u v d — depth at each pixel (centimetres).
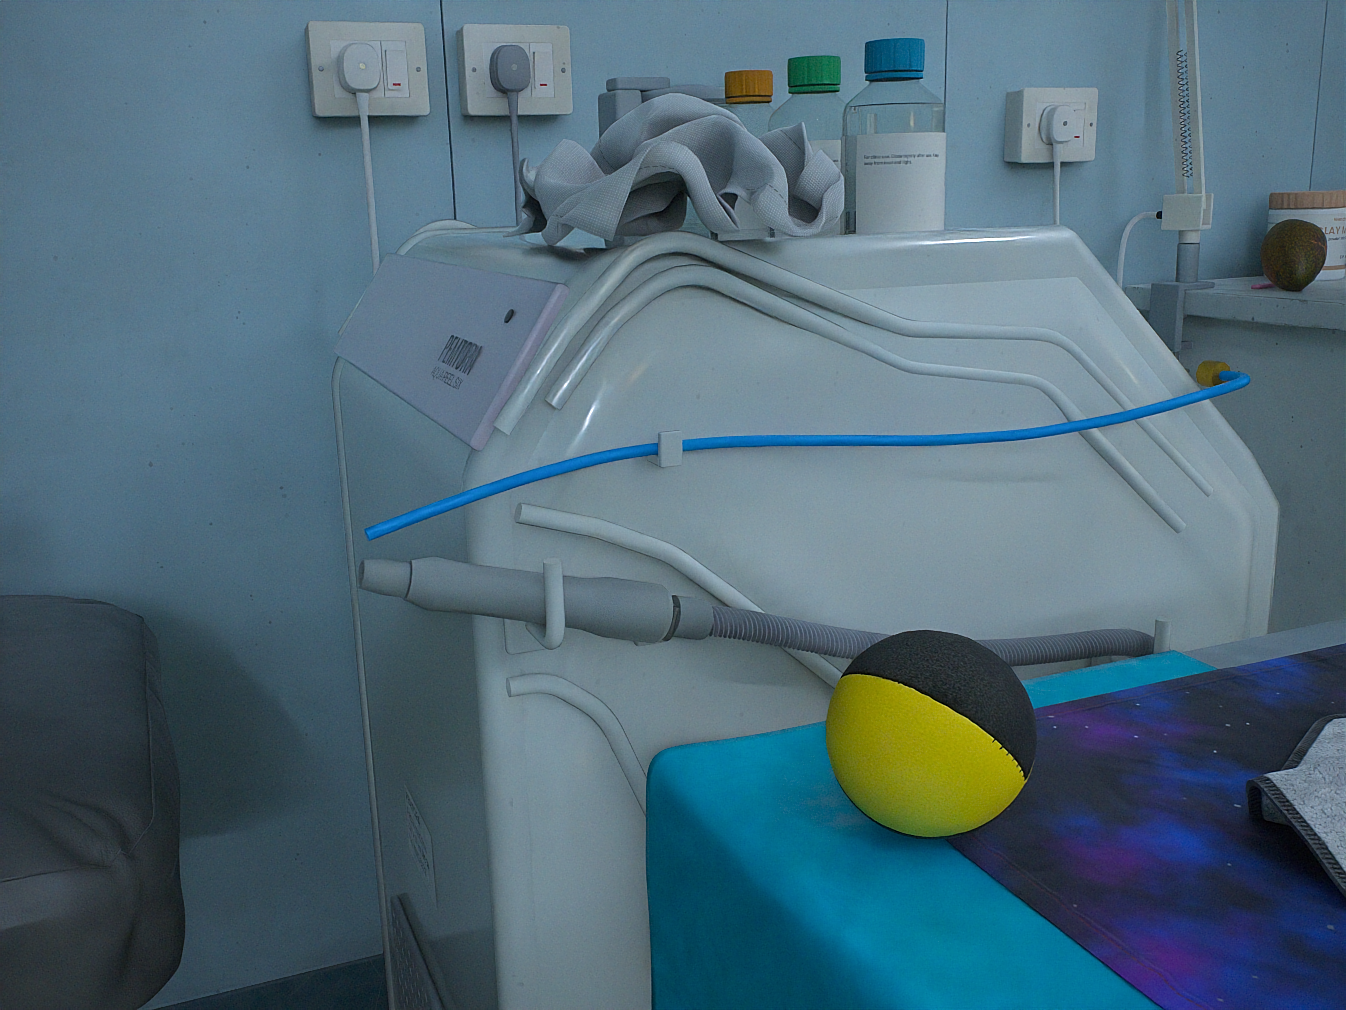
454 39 130.2
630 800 68.1
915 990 32.5
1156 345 76.2
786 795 43.4
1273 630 155.1
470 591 58.3
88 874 69.2
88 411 124.7
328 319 131.4
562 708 65.6
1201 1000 32.0
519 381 62.5
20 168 118.1
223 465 130.6
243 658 135.6
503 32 128.4
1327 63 174.4
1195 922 35.3
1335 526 145.2
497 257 78.2
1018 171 159.3
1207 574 80.3
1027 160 155.1
